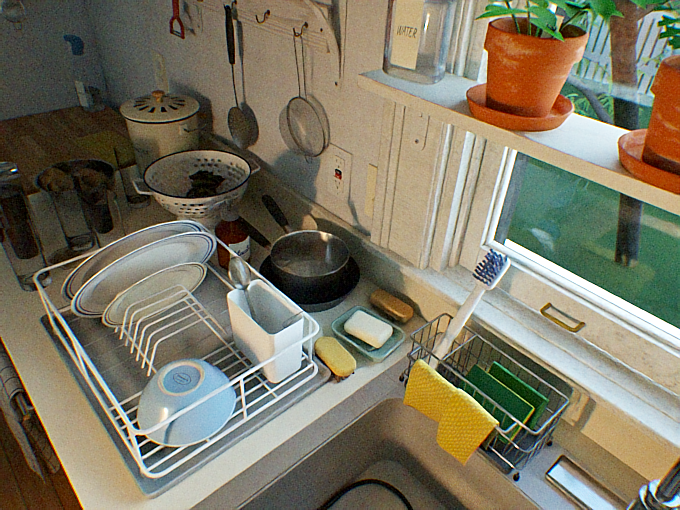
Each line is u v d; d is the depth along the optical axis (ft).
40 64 6.034
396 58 2.329
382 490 3.047
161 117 4.197
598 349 2.728
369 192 3.385
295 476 2.527
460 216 3.008
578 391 2.638
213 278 3.591
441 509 2.971
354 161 3.413
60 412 2.671
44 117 6.063
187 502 2.320
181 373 2.541
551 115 2.045
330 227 3.807
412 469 3.105
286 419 2.700
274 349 2.586
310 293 3.289
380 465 3.175
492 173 2.802
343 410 2.750
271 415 2.635
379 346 3.062
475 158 2.775
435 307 3.241
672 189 1.579
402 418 2.936
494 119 1.948
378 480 3.069
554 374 2.630
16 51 5.818
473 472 2.646
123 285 2.971
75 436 2.563
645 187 1.637
